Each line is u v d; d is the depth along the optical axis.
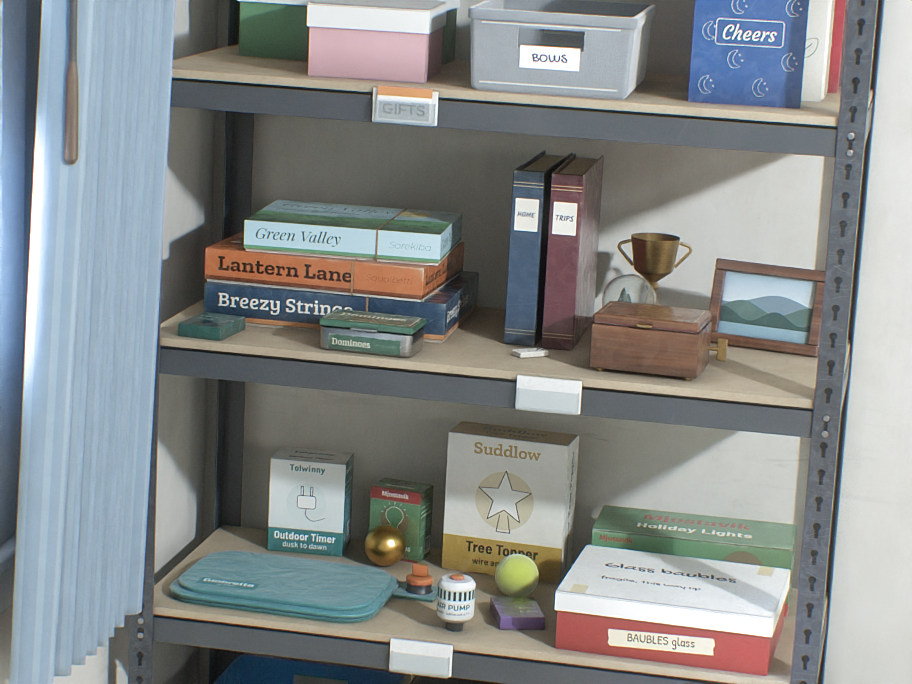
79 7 2.704
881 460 3.597
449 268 3.486
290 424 3.783
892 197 3.514
